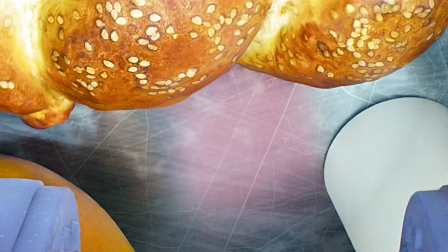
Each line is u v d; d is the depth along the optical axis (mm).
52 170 331
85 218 280
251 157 328
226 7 226
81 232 273
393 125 302
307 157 328
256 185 333
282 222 341
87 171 331
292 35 249
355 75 246
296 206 338
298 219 341
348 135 314
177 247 347
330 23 238
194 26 225
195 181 333
